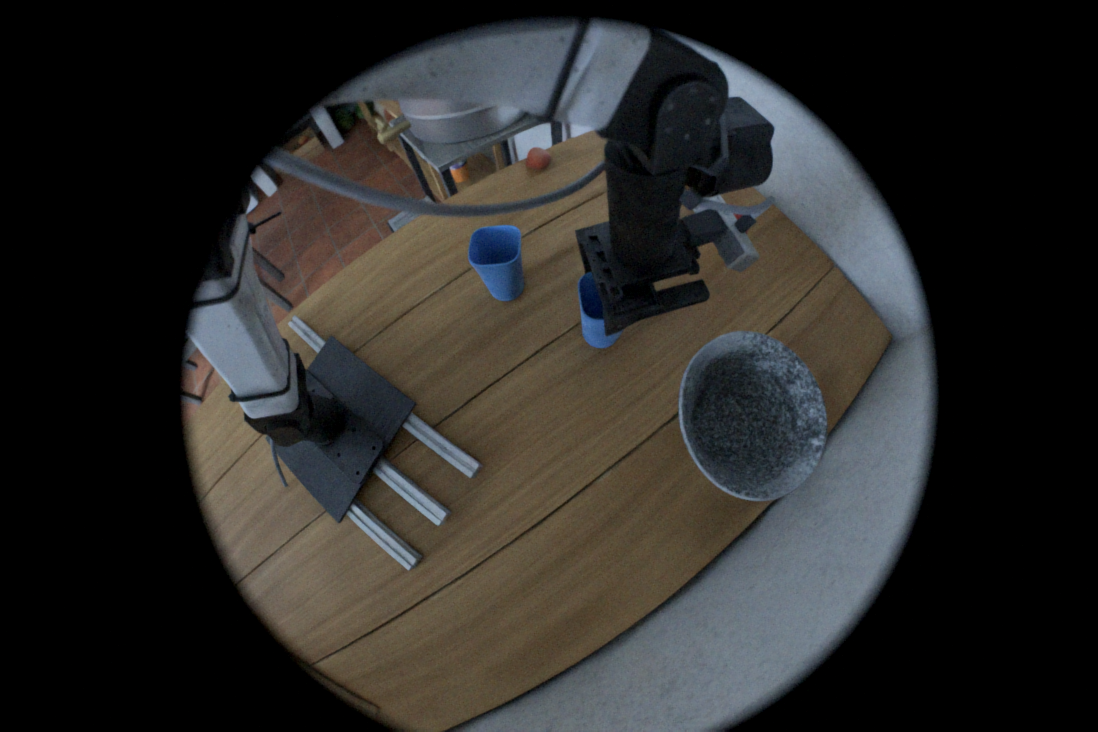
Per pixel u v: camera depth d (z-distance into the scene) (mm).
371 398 406
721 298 459
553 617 354
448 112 646
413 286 480
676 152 144
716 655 226
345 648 341
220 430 429
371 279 489
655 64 98
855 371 422
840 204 406
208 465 412
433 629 350
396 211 1528
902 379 344
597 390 427
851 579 183
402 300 474
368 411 402
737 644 221
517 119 754
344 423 388
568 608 357
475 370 439
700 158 151
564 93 108
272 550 375
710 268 473
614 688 269
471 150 735
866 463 290
